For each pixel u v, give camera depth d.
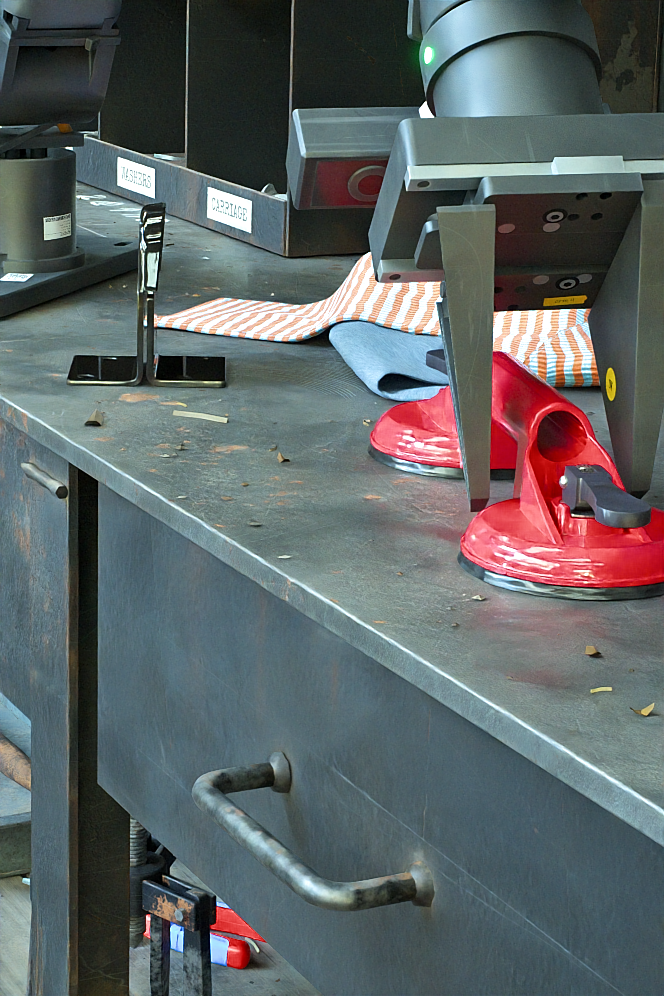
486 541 0.755
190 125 1.429
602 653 0.689
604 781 0.600
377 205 0.813
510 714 0.639
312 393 1.003
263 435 0.930
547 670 0.674
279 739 0.911
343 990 0.881
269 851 0.831
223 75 1.431
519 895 0.759
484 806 0.774
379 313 1.084
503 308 0.823
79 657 1.139
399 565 0.768
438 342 1.053
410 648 0.689
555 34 0.800
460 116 0.798
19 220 1.189
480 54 0.799
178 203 1.446
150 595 1.013
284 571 0.758
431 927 0.814
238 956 1.697
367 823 0.850
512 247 0.793
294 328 1.114
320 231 1.329
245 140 1.448
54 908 1.136
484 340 0.771
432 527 0.812
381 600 0.732
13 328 1.117
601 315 0.818
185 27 1.562
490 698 0.650
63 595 1.083
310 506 0.833
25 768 1.988
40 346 1.080
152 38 1.553
